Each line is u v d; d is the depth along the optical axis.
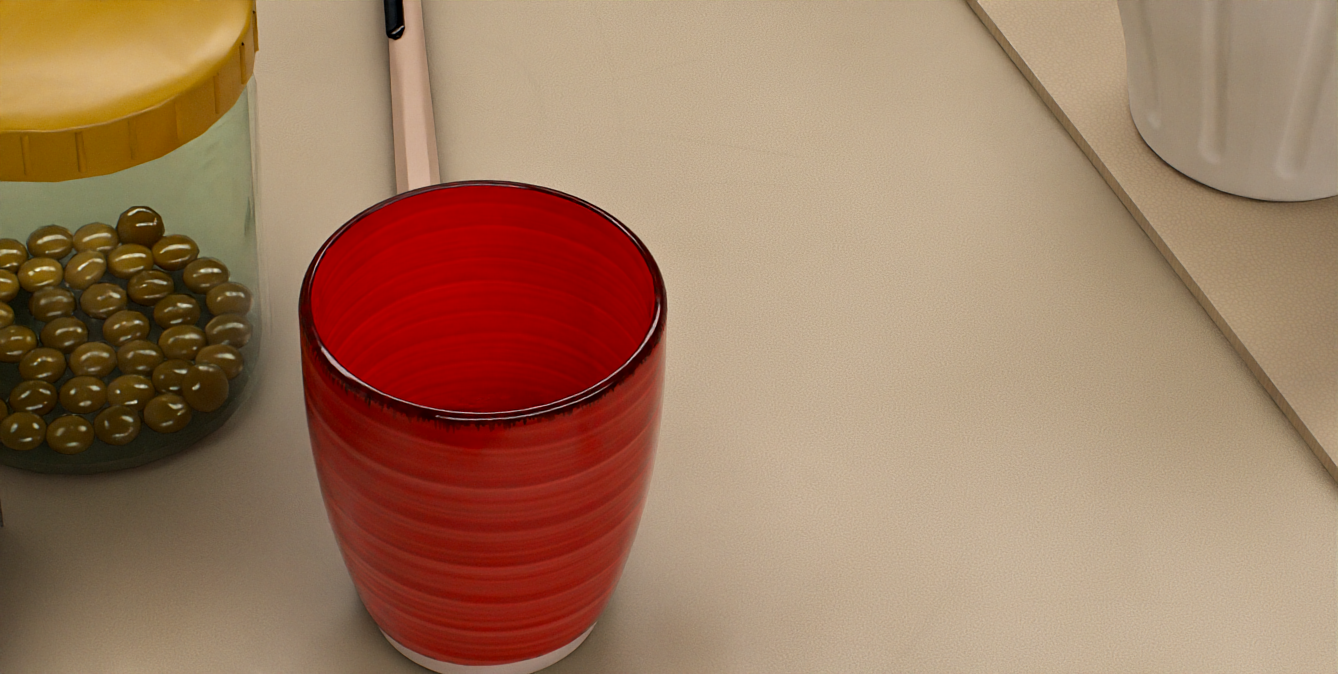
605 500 0.700
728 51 0.898
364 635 0.746
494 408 0.758
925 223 0.850
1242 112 0.828
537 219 0.726
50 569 0.757
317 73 0.886
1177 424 0.801
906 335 0.820
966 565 0.766
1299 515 0.780
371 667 0.739
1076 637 0.751
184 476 0.779
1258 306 0.825
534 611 0.714
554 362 0.748
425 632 0.721
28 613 0.747
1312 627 0.755
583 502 0.695
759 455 0.789
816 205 0.854
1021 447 0.794
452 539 0.693
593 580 0.718
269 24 0.901
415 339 0.743
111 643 0.741
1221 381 0.812
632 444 0.697
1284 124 0.828
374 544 0.705
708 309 0.825
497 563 0.699
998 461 0.790
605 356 0.737
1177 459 0.792
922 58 0.898
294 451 0.786
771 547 0.768
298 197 0.851
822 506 0.778
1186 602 0.759
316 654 0.741
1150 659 0.747
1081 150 0.873
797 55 0.897
